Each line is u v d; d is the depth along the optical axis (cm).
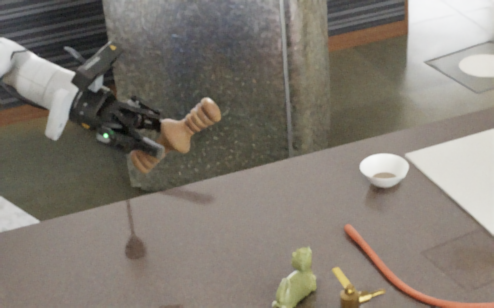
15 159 386.1
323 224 175.3
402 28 454.0
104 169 374.6
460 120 202.7
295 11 313.6
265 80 326.4
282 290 154.6
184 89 332.2
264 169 192.4
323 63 349.9
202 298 160.3
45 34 398.1
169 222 179.5
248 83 327.8
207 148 342.6
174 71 329.3
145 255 171.5
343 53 444.2
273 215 178.8
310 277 158.5
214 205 183.1
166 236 175.8
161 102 335.9
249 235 174.2
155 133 342.4
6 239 178.9
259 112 332.8
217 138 340.1
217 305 158.6
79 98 162.9
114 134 160.1
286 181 188.2
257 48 321.0
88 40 405.4
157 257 170.7
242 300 159.1
